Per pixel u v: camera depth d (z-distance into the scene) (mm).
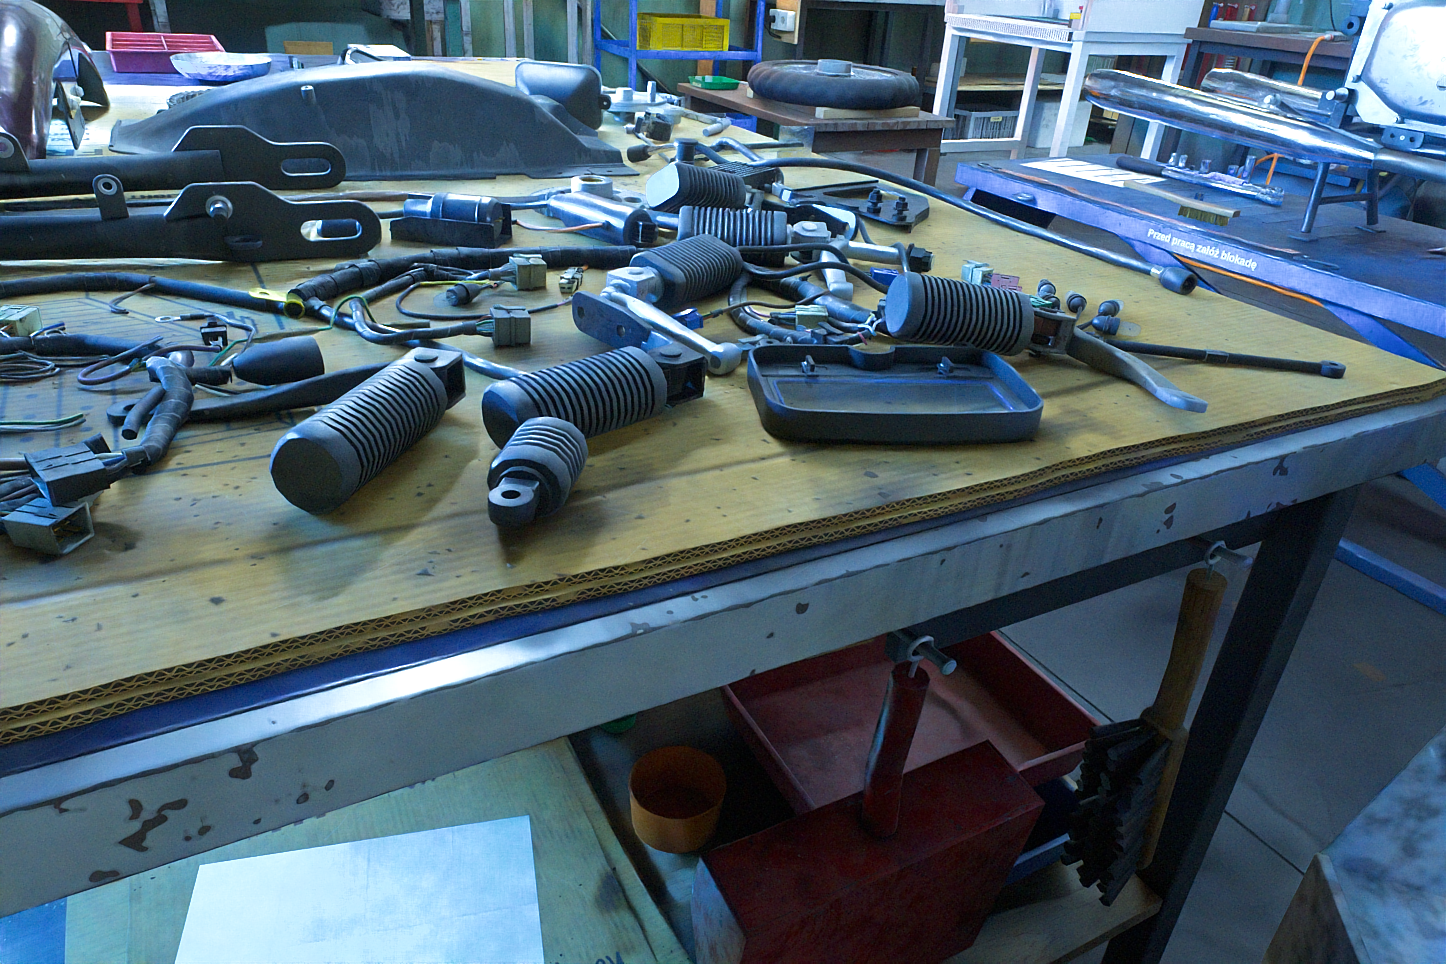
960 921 676
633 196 1032
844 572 464
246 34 4326
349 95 1041
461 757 396
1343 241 2014
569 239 897
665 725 1140
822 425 548
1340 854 712
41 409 534
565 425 482
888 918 606
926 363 650
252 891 887
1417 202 3712
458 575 421
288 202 770
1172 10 3900
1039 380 662
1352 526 2044
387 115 1057
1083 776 726
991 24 4136
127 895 882
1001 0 4514
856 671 1144
